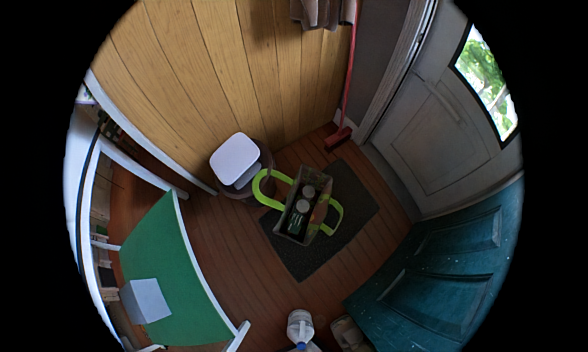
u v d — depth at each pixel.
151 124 0.298
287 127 0.868
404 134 0.717
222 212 0.874
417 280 0.356
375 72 0.556
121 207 0.842
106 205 0.742
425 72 0.355
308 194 0.793
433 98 0.402
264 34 0.327
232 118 0.561
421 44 0.248
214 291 0.675
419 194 0.782
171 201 0.661
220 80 0.386
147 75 0.175
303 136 1.079
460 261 0.196
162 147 0.397
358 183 0.929
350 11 0.200
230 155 0.513
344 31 0.434
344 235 0.809
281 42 0.386
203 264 0.740
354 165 0.985
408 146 0.729
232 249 0.789
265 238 0.818
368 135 0.933
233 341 0.367
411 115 0.591
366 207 0.867
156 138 0.350
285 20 0.307
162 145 0.392
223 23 0.220
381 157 1.005
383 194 0.902
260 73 0.463
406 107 0.595
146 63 0.145
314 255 0.773
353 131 1.001
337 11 0.233
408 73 0.429
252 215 0.869
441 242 0.387
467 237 0.227
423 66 0.344
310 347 0.411
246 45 0.331
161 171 1.002
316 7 0.208
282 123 0.807
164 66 0.203
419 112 0.534
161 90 0.252
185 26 0.152
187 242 0.611
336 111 1.043
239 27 0.260
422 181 0.724
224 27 0.234
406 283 0.401
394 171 0.960
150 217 0.615
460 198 0.427
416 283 0.347
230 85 0.429
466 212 0.313
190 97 0.355
